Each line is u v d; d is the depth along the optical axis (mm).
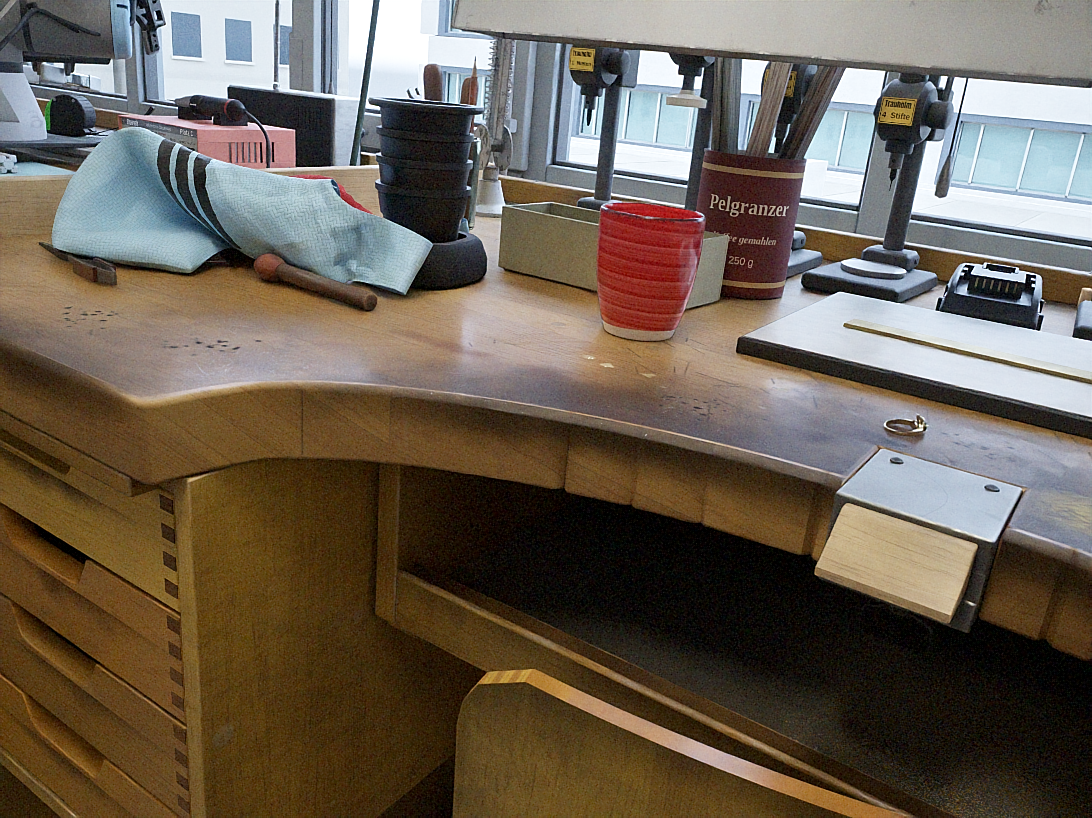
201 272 698
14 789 798
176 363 494
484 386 504
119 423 450
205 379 475
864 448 464
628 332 620
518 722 416
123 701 567
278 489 516
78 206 696
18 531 612
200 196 688
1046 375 585
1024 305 731
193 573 482
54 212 785
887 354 599
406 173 697
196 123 1200
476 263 739
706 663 565
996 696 557
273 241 678
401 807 1331
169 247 680
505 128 1093
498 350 572
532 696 407
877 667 575
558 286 764
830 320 679
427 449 496
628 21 628
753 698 536
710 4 618
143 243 681
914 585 373
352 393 487
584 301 720
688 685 542
